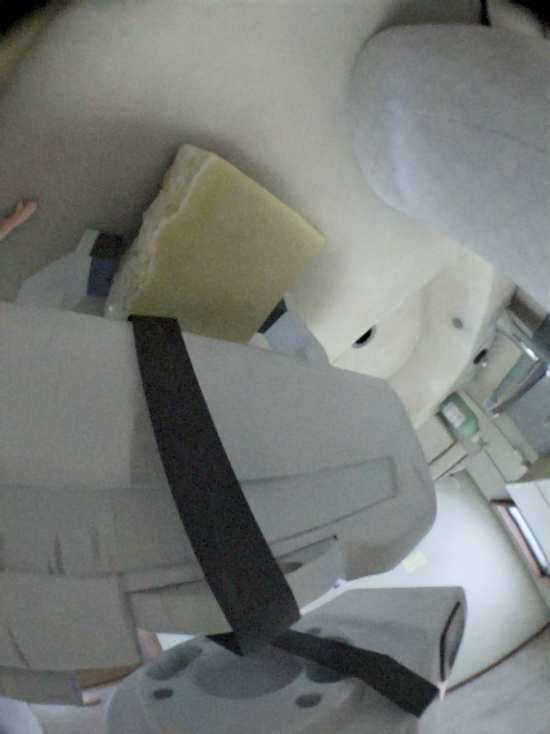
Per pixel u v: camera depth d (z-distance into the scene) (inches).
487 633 31.62
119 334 2.02
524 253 2.18
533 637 23.64
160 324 2.32
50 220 2.33
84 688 70.94
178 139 2.47
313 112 2.78
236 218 2.76
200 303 3.45
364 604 3.45
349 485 3.14
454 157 2.06
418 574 46.60
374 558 2.35
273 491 2.45
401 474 3.83
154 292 2.98
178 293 3.17
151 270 2.75
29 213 1.97
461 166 2.08
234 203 2.60
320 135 3.16
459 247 7.06
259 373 2.87
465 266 10.82
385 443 3.91
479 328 14.31
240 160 3.11
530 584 31.89
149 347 2.07
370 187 4.33
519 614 29.69
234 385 2.59
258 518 2.21
